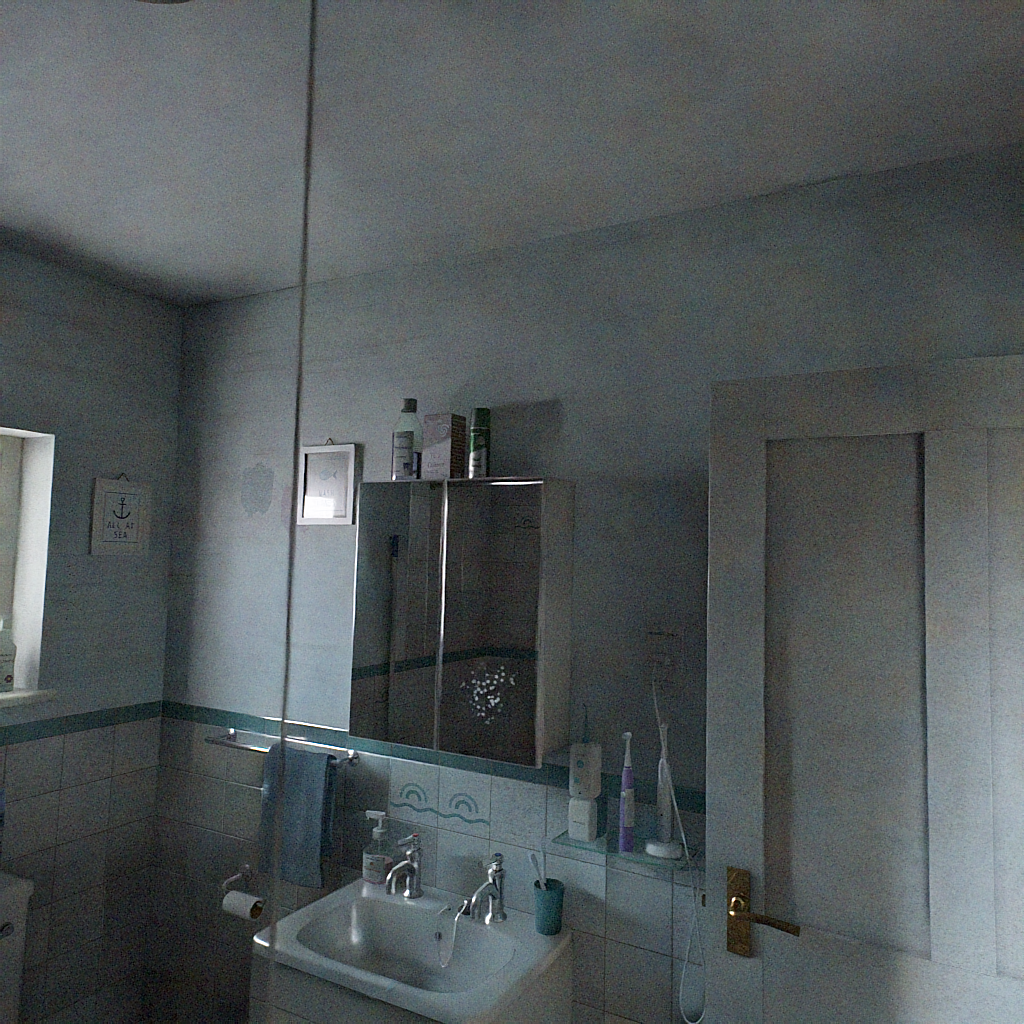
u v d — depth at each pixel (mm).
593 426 1818
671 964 1646
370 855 1947
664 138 1454
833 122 1391
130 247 2053
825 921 1394
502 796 1862
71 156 1589
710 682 1504
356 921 1851
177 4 1140
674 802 1584
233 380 2412
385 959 1823
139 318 2410
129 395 2378
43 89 1363
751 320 1659
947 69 1241
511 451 1920
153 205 1799
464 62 1249
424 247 1991
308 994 1590
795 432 1460
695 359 1712
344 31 1185
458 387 2008
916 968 1312
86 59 1275
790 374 1613
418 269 2096
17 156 1598
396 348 2114
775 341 1632
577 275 1865
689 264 1733
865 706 1385
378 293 2158
